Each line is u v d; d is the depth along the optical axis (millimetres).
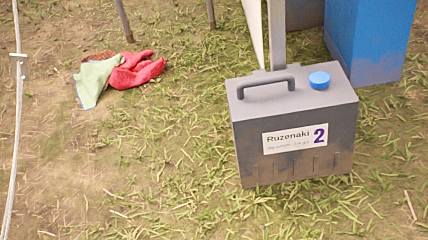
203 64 1571
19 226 1146
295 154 1060
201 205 1110
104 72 1526
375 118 1253
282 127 997
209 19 1711
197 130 1318
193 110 1390
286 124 992
